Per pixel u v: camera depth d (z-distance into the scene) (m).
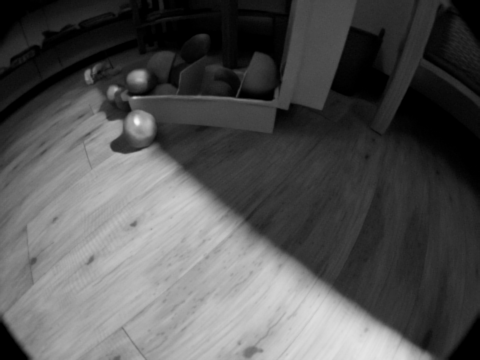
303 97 0.288
